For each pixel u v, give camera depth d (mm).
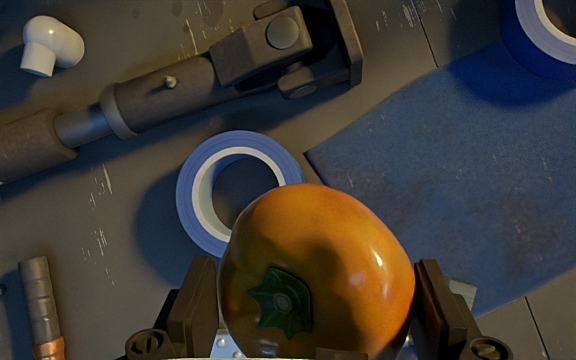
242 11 497
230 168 490
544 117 451
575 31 453
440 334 143
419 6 473
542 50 411
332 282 156
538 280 444
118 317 498
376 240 157
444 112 464
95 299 502
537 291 444
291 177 435
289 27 402
